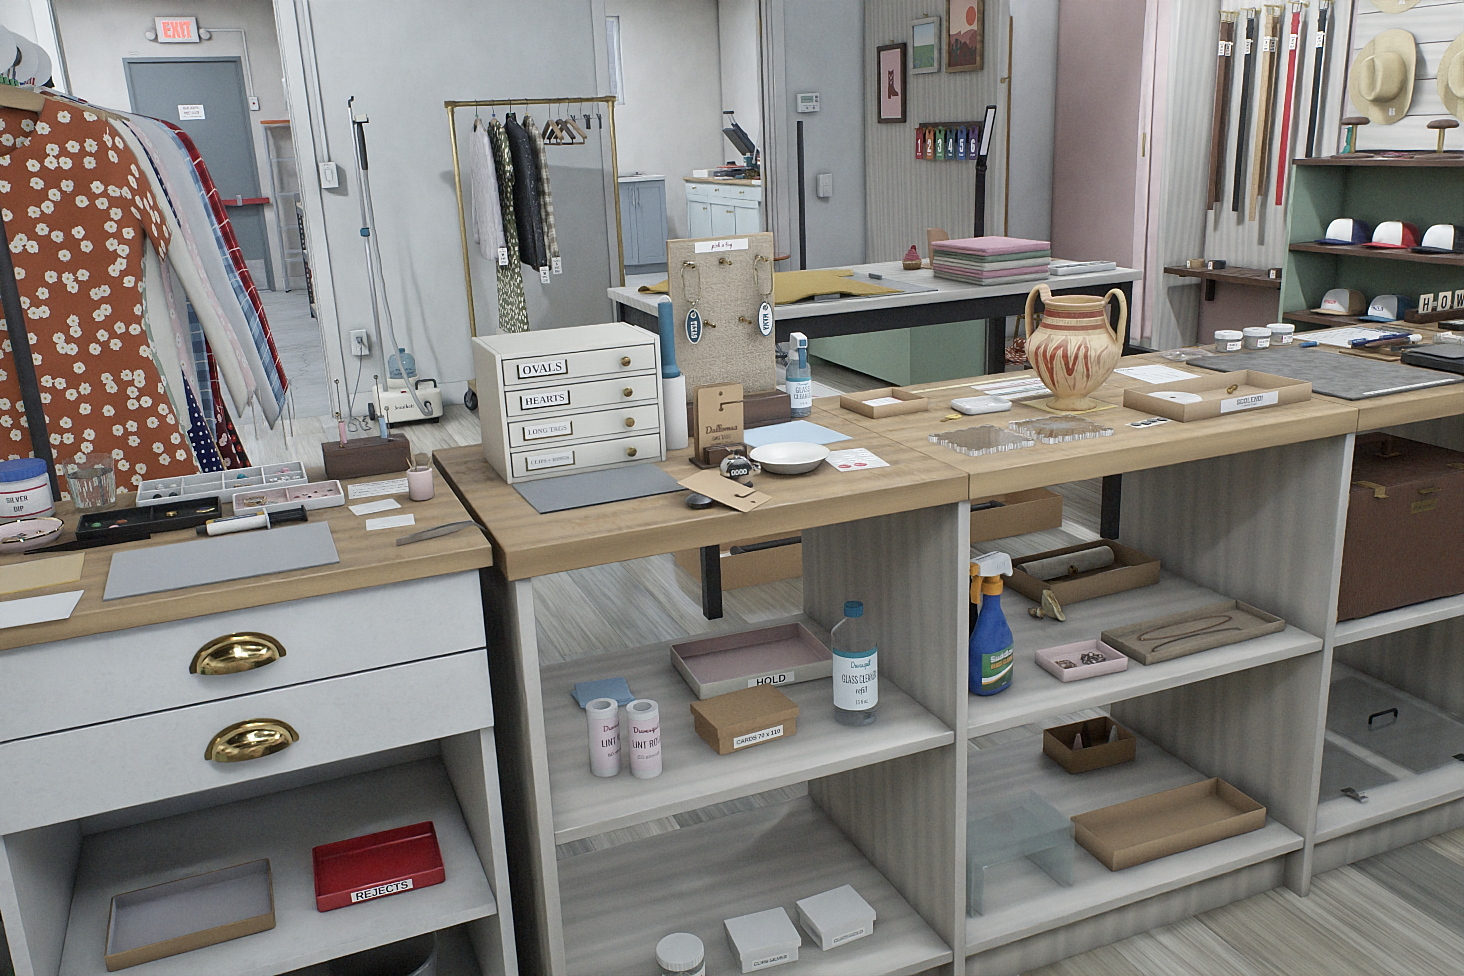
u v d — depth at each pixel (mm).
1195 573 2329
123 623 1347
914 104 6436
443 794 1934
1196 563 2322
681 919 2022
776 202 6866
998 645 1897
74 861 1774
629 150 11865
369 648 1475
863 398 2121
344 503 1671
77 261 1992
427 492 1673
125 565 1461
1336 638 2080
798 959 1914
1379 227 5252
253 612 1412
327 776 1993
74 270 1994
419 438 5767
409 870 1733
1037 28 7225
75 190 1966
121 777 1401
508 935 1667
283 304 10592
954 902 1893
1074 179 7328
